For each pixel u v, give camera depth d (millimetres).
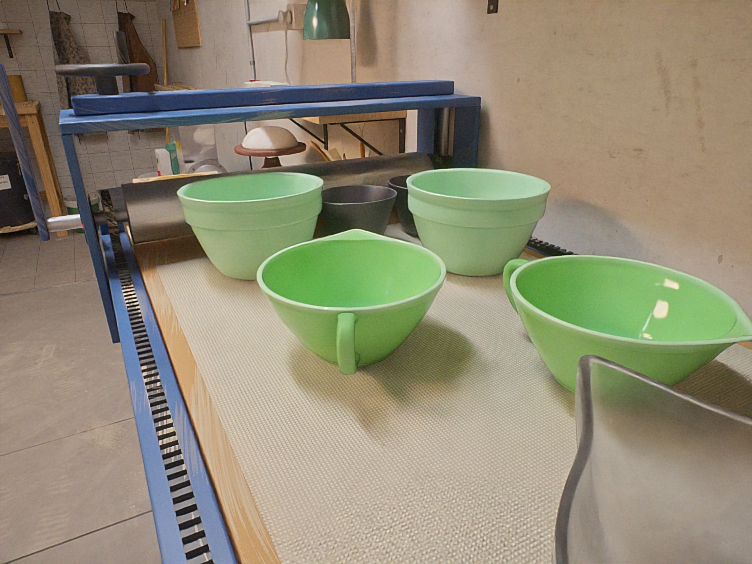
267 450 421
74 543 1347
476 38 958
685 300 504
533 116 875
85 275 2985
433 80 1015
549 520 357
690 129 653
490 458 411
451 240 699
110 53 3883
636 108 710
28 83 3718
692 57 633
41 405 1881
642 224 738
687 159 664
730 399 476
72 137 697
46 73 3746
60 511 1442
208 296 691
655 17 663
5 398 1922
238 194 821
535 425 447
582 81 777
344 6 1213
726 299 461
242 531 353
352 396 487
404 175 942
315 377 516
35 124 3337
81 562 1297
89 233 731
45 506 1459
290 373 523
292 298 574
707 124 634
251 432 442
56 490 1512
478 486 385
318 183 741
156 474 407
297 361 543
